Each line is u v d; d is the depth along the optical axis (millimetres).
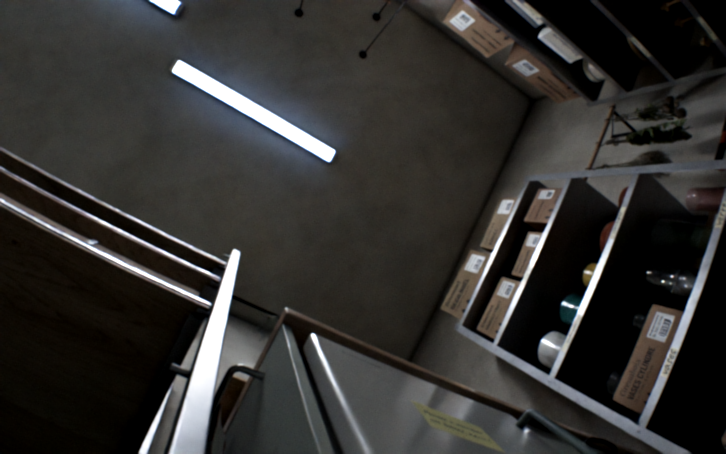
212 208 2647
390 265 3042
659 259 1503
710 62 1857
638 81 2313
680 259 1546
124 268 621
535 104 3317
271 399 530
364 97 2931
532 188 2088
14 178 753
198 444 292
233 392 1229
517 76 3163
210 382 403
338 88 2871
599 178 2262
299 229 2825
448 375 2617
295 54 2770
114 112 2439
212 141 2631
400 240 3059
